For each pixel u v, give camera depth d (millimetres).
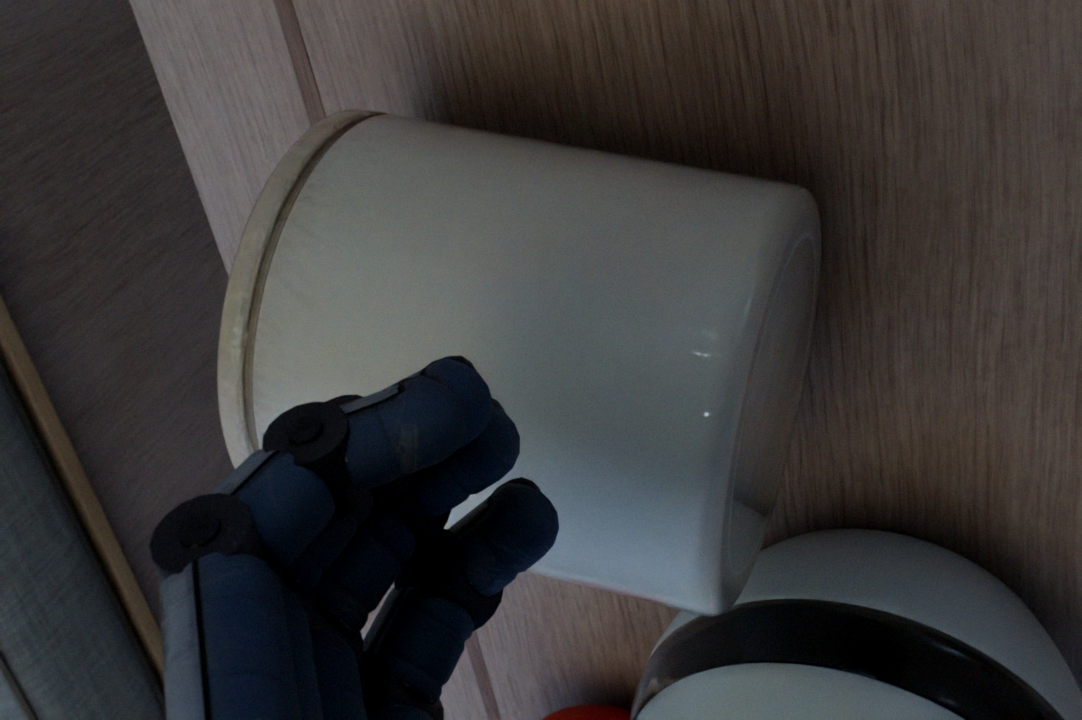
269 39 313
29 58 743
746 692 282
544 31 284
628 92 284
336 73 311
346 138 261
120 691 828
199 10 316
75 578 785
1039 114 253
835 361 304
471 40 292
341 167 253
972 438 301
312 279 243
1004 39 247
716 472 222
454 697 441
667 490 226
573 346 228
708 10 266
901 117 264
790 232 236
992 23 246
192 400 893
